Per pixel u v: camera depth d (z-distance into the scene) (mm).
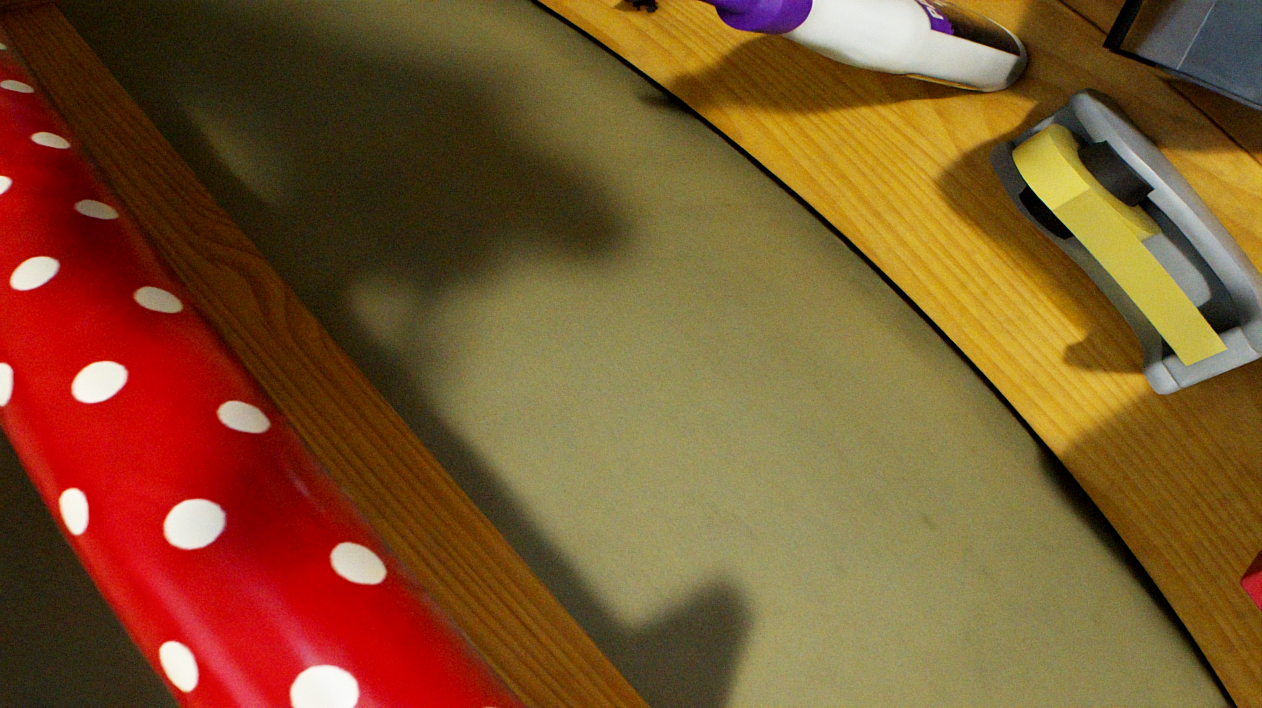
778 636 283
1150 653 384
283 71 265
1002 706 322
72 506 118
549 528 257
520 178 301
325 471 139
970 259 335
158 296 125
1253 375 282
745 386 314
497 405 262
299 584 121
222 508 119
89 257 117
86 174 124
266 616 118
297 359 220
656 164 343
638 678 255
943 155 301
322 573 124
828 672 288
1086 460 370
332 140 265
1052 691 339
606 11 333
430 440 247
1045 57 234
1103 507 380
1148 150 225
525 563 235
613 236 312
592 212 312
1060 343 336
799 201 383
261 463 125
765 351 326
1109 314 309
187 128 237
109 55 227
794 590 292
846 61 214
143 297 122
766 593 286
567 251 298
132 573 118
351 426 222
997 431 382
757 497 298
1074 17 211
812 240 373
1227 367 249
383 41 298
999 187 297
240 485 121
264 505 122
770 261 351
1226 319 258
